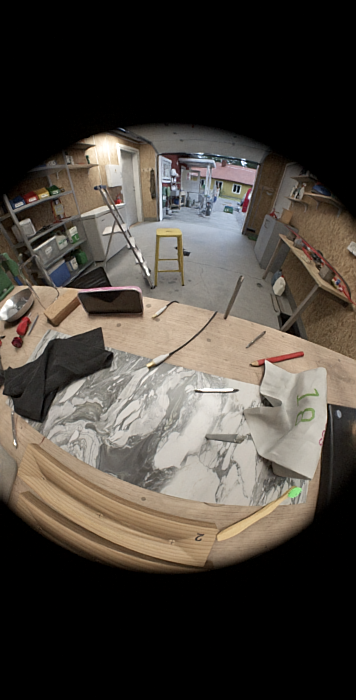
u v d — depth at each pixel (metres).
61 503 0.127
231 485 0.167
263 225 1.988
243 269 2.152
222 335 0.315
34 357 0.277
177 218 3.974
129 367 0.272
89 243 1.903
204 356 0.288
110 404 0.236
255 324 0.334
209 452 0.198
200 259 2.242
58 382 0.229
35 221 1.129
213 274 1.998
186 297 1.702
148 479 0.175
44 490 0.132
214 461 0.190
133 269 2.045
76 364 0.249
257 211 2.661
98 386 0.251
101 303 0.313
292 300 1.682
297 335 1.408
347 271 0.726
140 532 0.117
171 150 1.817
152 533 0.117
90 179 1.481
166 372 0.268
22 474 0.138
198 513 0.146
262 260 2.103
